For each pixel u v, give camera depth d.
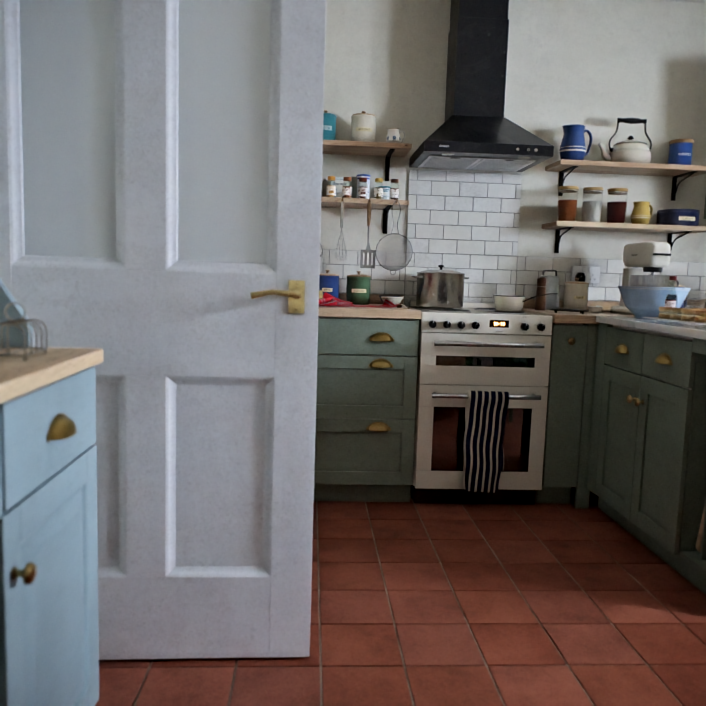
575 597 2.321
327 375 3.102
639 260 3.308
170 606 1.843
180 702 1.688
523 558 2.635
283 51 1.703
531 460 3.187
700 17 3.609
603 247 3.716
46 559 1.210
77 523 1.370
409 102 3.565
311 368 1.800
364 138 3.390
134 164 1.706
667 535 2.500
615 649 1.998
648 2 3.584
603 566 2.584
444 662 1.902
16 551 1.080
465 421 3.115
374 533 2.844
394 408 3.130
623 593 2.363
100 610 1.829
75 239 1.733
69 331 1.740
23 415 1.094
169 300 1.751
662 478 2.560
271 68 1.717
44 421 1.182
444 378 3.117
